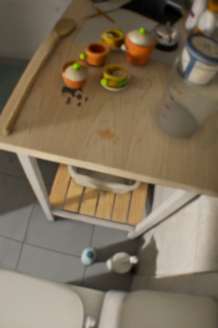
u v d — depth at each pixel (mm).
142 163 457
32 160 584
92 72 544
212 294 411
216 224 484
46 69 533
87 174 1104
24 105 482
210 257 468
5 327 587
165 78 566
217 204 502
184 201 605
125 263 932
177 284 593
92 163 445
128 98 521
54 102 493
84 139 464
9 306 618
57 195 1049
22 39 1454
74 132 468
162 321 329
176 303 346
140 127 491
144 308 338
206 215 543
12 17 1287
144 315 332
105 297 667
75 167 1046
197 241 554
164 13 719
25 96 473
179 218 721
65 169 1104
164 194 953
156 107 520
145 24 668
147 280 871
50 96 499
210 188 452
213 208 517
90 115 489
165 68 583
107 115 494
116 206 1060
